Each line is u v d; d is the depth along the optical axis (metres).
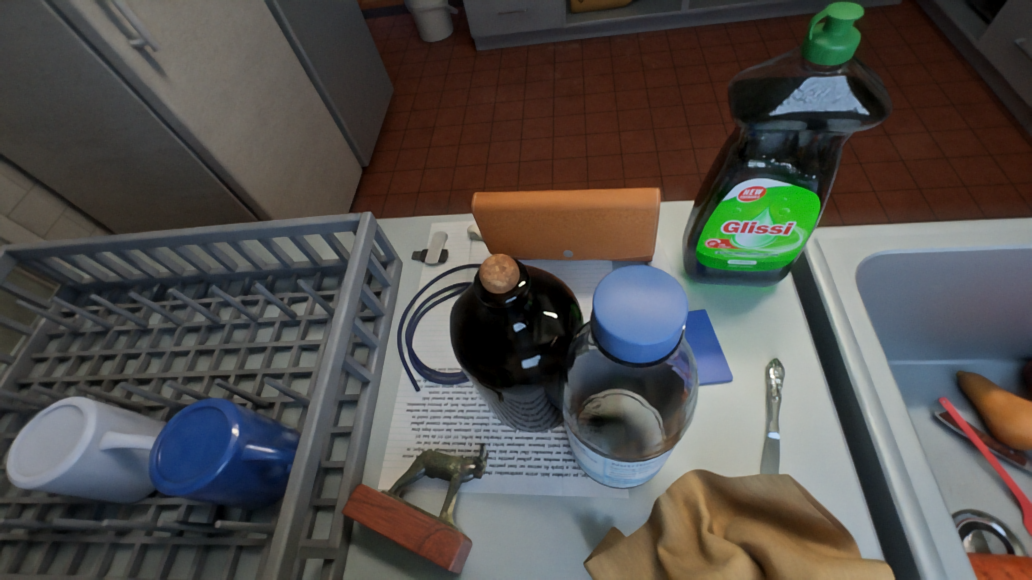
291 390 0.433
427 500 0.407
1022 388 0.639
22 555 0.428
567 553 0.370
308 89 1.612
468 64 2.426
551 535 0.378
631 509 0.380
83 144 1.178
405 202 1.917
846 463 0.375
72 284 0.600
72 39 0.926
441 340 0.495
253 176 1.328
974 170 1.587
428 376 0.468
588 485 0.395
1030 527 0.551
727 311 0.465
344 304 0.416
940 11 2.023
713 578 0.292
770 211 0.381
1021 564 0.486
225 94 1.230
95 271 0.581
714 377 0.425
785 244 0.413
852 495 0.362
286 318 0.529
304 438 0.351
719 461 0.390
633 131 1.951
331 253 0.590
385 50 2.636
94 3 0.898
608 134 1.964
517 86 2.252
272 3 1.422
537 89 2.215
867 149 1.709
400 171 2.030
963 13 1.882
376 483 0.422
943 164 1.621
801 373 0.420
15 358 0.540
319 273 0.560
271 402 0.473
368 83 2.036
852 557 0.308
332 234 0.511
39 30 0.913
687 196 1.712
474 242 0.564
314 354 0.509
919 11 2.118
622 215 0.427
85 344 0.556
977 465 0.597
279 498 0.415
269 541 0.397
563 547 0.372
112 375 0.521
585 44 2.368
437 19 2.504
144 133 1.136
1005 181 1.544
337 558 0.375
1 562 0.432
